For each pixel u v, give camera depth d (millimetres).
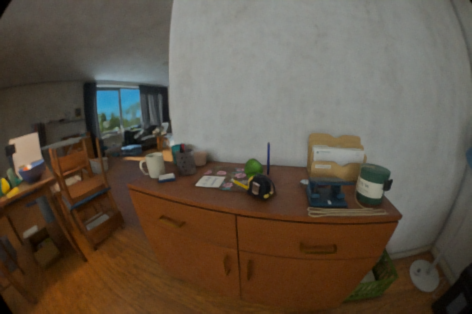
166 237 547
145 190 499
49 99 1862
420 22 241
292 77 606
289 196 446
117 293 535
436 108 370
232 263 473
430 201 484
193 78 736
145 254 921
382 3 314
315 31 507
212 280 559
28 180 348
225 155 805
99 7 791
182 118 820
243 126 735
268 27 561
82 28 964
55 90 1981
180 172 621
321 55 537
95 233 784
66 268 499
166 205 478
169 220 500
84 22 878
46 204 851
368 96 520
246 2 539
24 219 608
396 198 578
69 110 2574
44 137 1784
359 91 529
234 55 646
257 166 494
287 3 492
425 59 321
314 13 475
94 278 561
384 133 535
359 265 334
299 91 616
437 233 470
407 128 480
